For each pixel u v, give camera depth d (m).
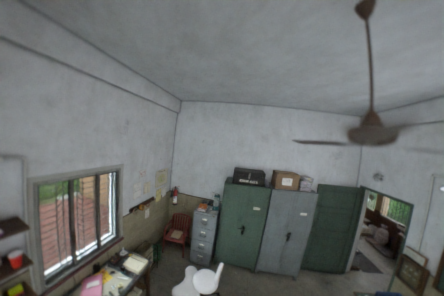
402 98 1.456
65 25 0.961
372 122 0.517
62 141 1.172
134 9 0.850
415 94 1.284
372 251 2.957
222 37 1.126
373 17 0.634
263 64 1.473
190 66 1.731
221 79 2.052
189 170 3.451
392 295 1.272
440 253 1.007
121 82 1.741
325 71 1.340
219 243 2.718
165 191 3.342
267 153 3.052
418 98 1.348
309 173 2.820
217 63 1.597
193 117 3.466
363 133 0.278
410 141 1.556
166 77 2.138
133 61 1.641
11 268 0.683
